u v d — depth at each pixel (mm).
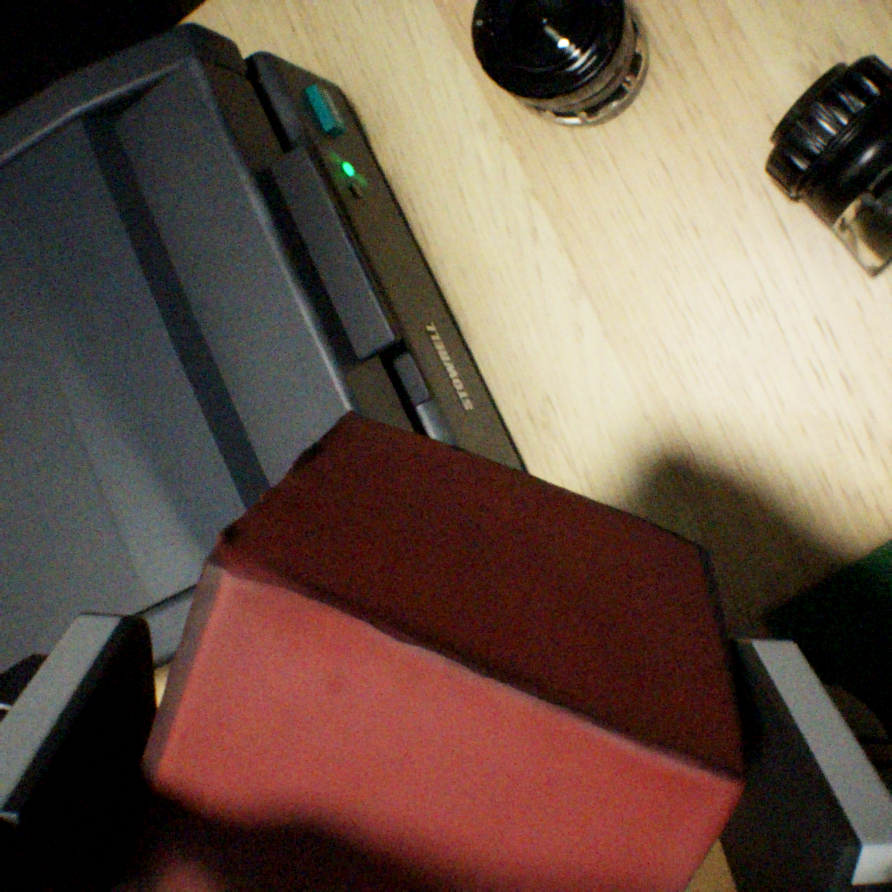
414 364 358
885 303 363
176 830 87
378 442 118
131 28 1050
